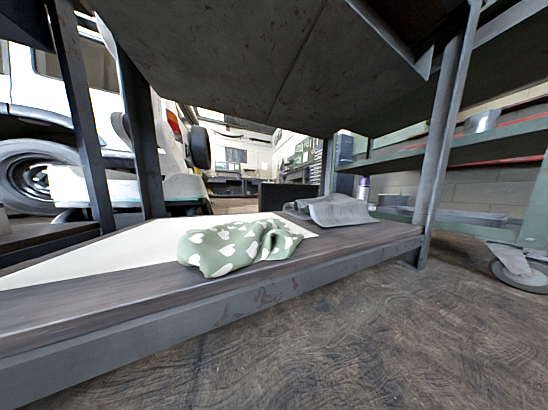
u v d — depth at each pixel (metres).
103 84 1.690
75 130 0.380
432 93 0.523
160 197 0.487
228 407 0.143
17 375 0.088
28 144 0.991
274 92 0.411
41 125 1.090
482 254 0.524
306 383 0.161
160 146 0.661
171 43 0.279
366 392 0.155
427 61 0.362
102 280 0.143
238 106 0.481
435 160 0.383
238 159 5.577
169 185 0.570
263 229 0.231
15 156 0.980
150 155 0.458
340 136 1.929
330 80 0.365
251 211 1.620
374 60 0.308
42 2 0.323
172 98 0.444
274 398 0.149
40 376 0.093
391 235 0.315
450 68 0.351
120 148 1.186
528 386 0.162
